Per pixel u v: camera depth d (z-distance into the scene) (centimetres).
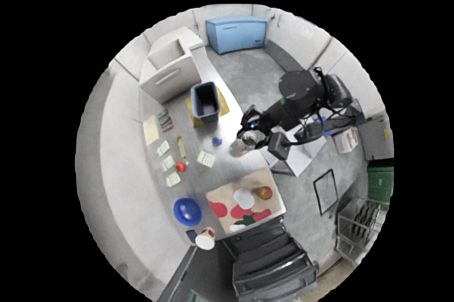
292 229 140.8
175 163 60.1
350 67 34.0
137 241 27.3
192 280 37.9
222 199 58.9
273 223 141.5
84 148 11.0
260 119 24.5
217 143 58.7
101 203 17.6
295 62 114.5
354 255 57.4
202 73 62.2
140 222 35.7
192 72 48.3
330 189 142.2
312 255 137.4
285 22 46.3
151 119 61.2
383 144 63.5
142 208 41.7
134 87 55.2
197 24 77.3
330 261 134.1
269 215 58.4
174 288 22.6
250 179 59.2
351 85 54.9
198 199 59.3
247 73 149.7
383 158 73.0
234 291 59.3
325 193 142.1
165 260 34.5
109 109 28.8
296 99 13.6
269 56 151.7
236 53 152.2
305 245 139.0
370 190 126.7
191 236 57.5
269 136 27.7
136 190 42.9
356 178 141.9
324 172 143.3
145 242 31.3
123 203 30.8
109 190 24.9
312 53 72.2
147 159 62.0
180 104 61.4
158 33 52.6
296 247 85.0
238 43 128.4
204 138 60.4
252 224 58.6
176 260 41.2
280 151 19.1
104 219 15.8
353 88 54.6
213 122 60.7
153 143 60.7
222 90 61.4
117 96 34.7
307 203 142.0
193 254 58.6
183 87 56.9
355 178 141.9
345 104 12.3
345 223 125.3
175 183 58.2
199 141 60.4
